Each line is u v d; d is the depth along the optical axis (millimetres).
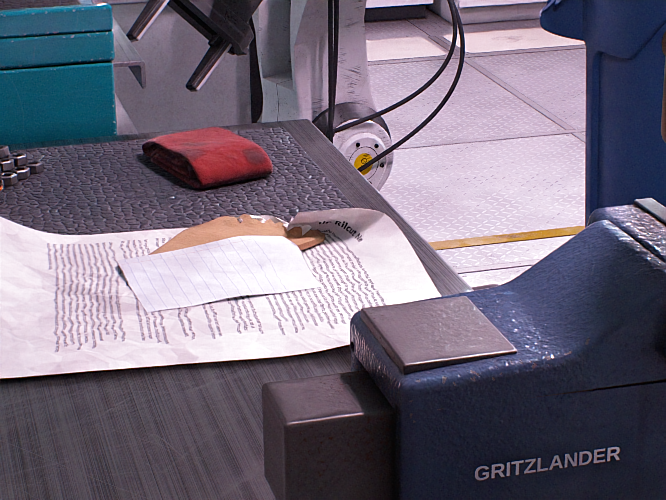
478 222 3767
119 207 1116
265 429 658
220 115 3269
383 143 2118
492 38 5526
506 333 644
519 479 635
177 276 979
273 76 2153
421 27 5706
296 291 965
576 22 3197
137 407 828
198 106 3250
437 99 4796
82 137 1308
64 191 1150
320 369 869
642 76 3053
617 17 3043
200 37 3202
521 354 625
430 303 672
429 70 5125
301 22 2032
